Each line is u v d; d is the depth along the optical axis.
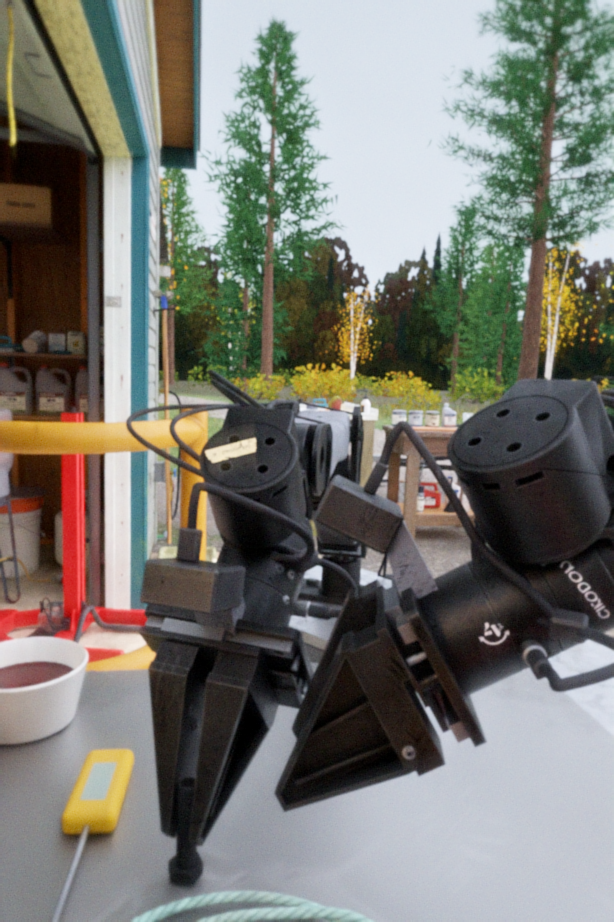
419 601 0.335
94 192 2.930
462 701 0.298
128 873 0.374
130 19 2.348
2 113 2.803
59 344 3.679
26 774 0.460
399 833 0.416
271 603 0.406
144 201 2.910
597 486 0.291
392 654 0.294
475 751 0.512
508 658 0.317
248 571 0.412
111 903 0.353
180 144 4.109
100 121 2.446
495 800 0.453
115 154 2.819
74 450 1.591
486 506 0.293
